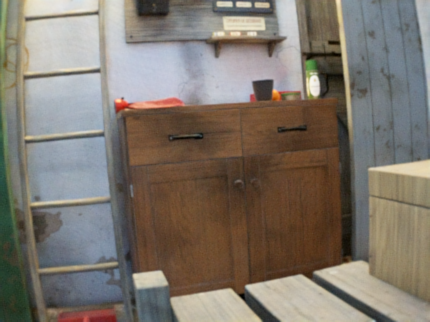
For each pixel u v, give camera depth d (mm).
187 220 1527
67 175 1792
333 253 1699
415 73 1837
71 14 1675
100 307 1805
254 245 1600
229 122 1554
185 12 1881
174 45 1895
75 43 1773
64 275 1797
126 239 1871
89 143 1813
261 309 348
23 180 1546
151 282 355
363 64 1738
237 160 1567
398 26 1800
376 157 1774
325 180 1679
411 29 1827
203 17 1905
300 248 1656
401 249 331
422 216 304
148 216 1486
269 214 1615
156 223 1501
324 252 1692
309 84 1743
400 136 1815
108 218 1846
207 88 1945
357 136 1738
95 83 1809
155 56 1874
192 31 1894
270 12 1983
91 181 1822
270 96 1674
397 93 1803
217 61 1952
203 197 1540
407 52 1819
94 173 1824
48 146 1763
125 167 1549
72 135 1630
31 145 1741
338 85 2158
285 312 321
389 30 1783
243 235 1586
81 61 1786
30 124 1735
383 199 354
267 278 1621
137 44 1850
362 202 1760
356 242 1760
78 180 1806
